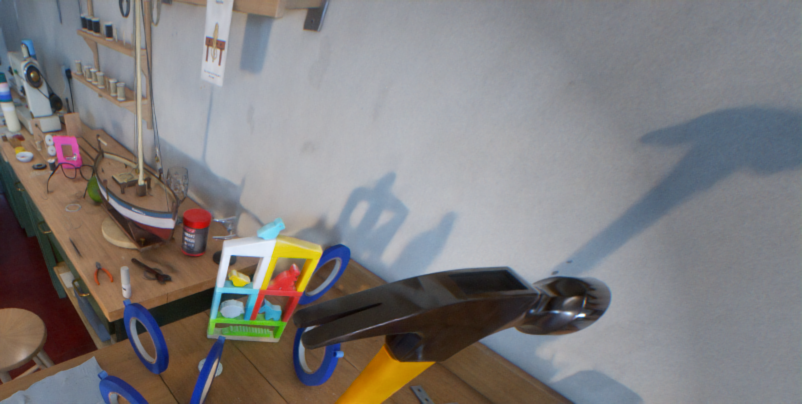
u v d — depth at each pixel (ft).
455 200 1.495
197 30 2.450
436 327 0.473
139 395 1.158
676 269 1.064
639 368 1.212
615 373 1.269
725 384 1.067
